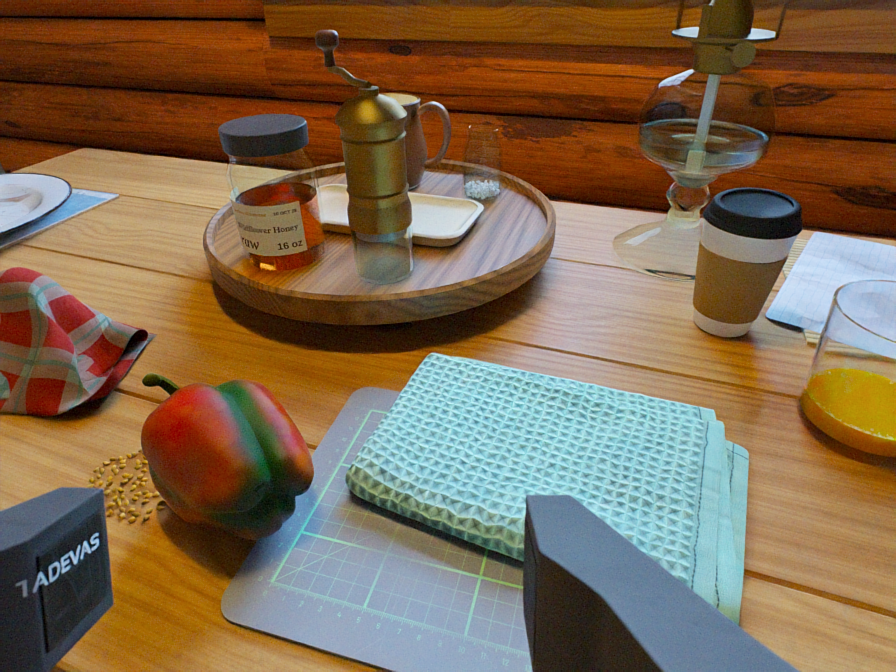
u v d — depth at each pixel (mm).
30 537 93
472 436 339
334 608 270
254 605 272
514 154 1067
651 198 1027
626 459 321
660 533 279
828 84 838
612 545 91
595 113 990
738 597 254
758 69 861
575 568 84
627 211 671
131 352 446
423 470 316
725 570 265
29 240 640
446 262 486
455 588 277
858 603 269
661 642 69
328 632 260
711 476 309
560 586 86
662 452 325
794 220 390
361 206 420
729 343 446
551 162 1050
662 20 852
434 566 287
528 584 101
